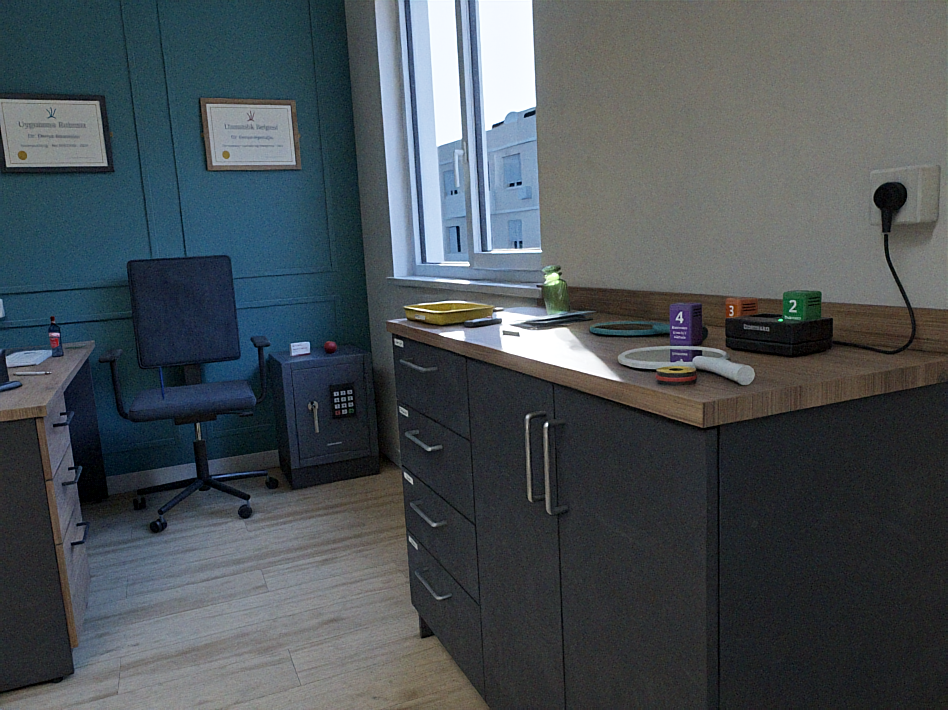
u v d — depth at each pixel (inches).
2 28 119.29
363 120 137.94
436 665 74.13
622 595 39.65
